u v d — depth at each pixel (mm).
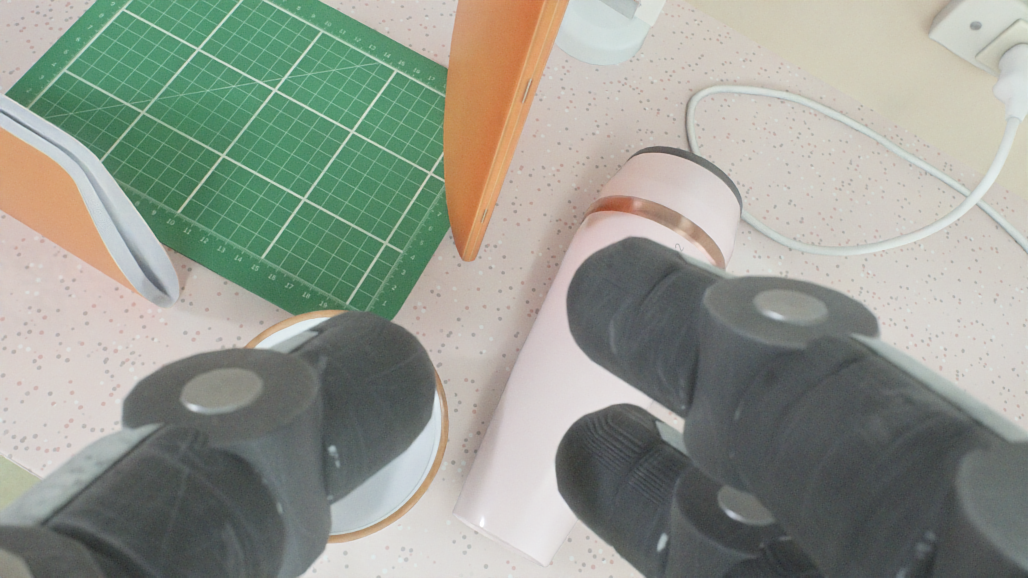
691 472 113
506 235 431
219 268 389
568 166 455
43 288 372
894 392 75
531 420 337
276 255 398
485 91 306
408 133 438
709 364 93
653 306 102
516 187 443
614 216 372
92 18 426
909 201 496
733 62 509
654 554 110
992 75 435
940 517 64
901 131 516
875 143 508
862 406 75
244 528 84
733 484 95
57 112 402
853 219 482
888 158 505
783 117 500
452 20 477
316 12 456
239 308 387
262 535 87
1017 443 67
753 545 99
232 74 430
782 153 489
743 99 499
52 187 269
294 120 427
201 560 78
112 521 74
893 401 74
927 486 66
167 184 400
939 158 514
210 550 79
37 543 68
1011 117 393
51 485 80
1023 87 394
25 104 400
